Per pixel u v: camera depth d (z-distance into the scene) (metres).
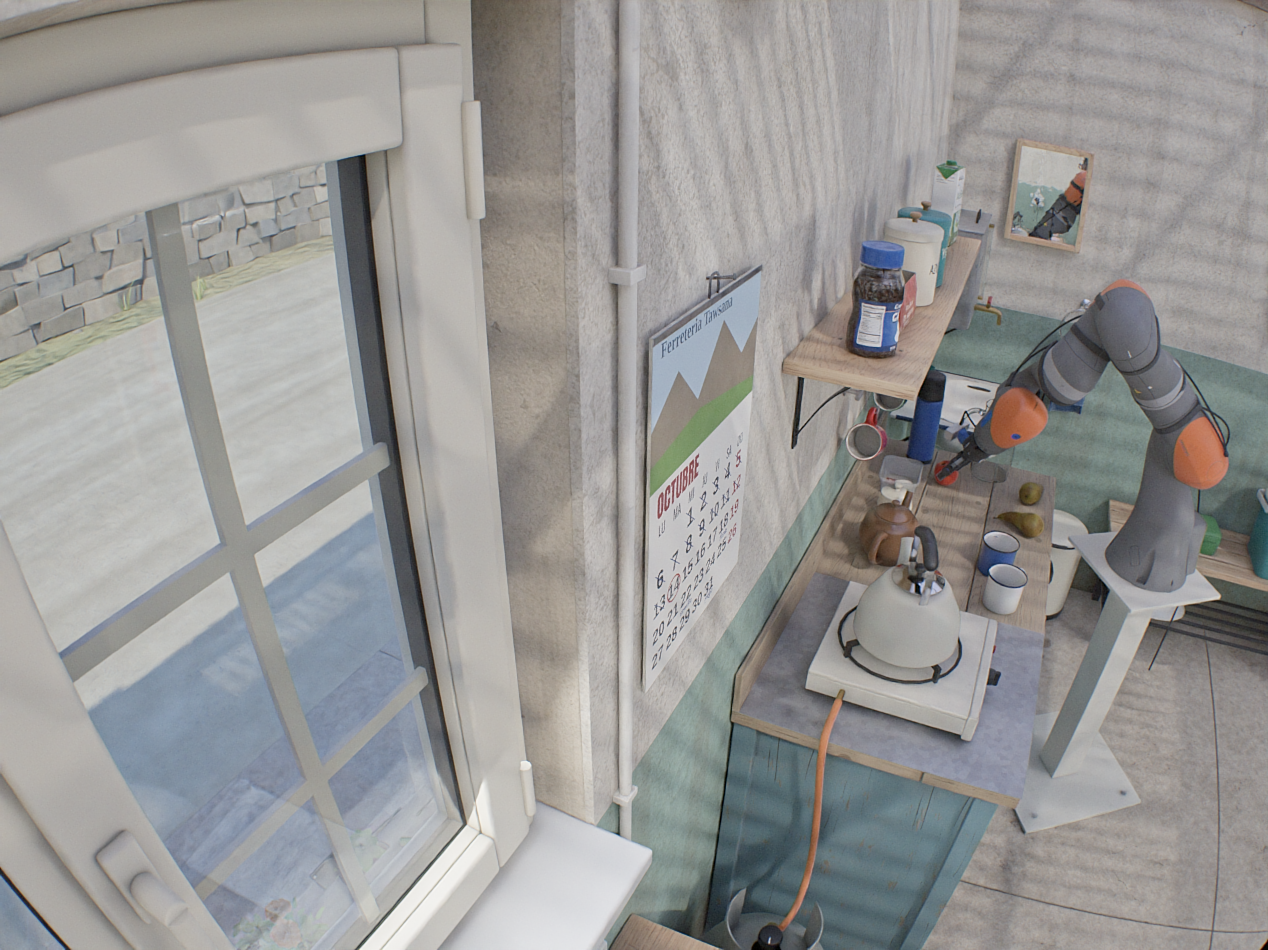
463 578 0.641
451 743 0.744
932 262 1.395
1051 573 1.953
